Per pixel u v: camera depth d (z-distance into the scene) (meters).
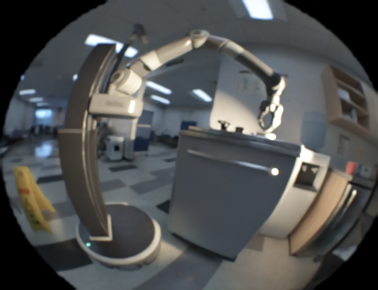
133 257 0.322
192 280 0.339
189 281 0.328
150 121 2.989
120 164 2.223
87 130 0.293
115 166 2.047
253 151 0.404
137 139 2.804
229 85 1.193
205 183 0.519
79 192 0.288
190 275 0.384
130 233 0.488
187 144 0.550
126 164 2.306
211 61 1.260
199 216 0.553
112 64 0.317
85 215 0.305
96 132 0.424
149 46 1.194
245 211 0.429
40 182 0.556
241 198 0.437
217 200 0.494
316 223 0.428
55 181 0.808
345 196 0.255
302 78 0.708
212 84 2.838
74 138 0.251
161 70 1.754
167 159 3.373
